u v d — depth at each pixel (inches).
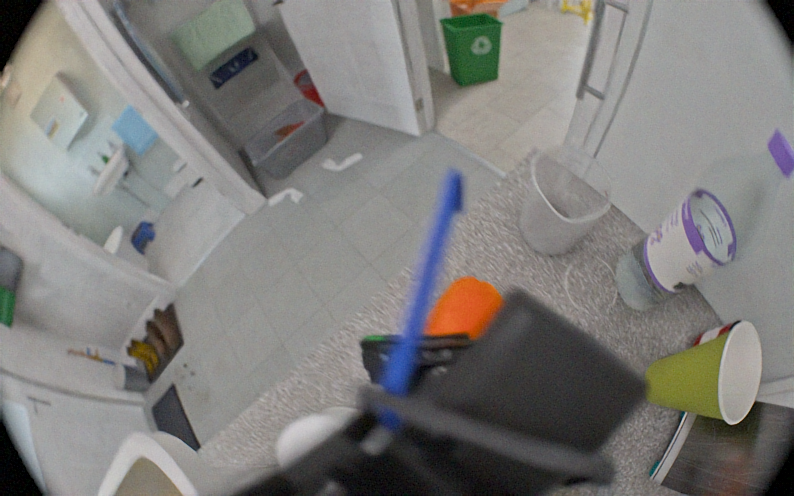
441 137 63.37
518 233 12.64
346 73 56.31
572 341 2.21
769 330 4.06
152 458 3.39
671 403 5.93
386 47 43.84
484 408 2.47
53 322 25.15
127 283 44.47
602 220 11.99
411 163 61.50
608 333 9.78
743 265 5.61
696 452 3.98
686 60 4.16
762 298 4.58
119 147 49.96
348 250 54.98
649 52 5.34
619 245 11.26
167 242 69.83
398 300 12.38
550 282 11.37
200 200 73.61
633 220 11.71
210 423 43.28
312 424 6.52
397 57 45.04
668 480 4.33
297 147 65.69
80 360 31.35
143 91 26.95
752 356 3.22
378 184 60.60
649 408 7.64
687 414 6.16
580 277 11.13
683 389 5.27
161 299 55.21
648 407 7.68
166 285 56.70
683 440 5.35
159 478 4.30
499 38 57.16
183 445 4.31
